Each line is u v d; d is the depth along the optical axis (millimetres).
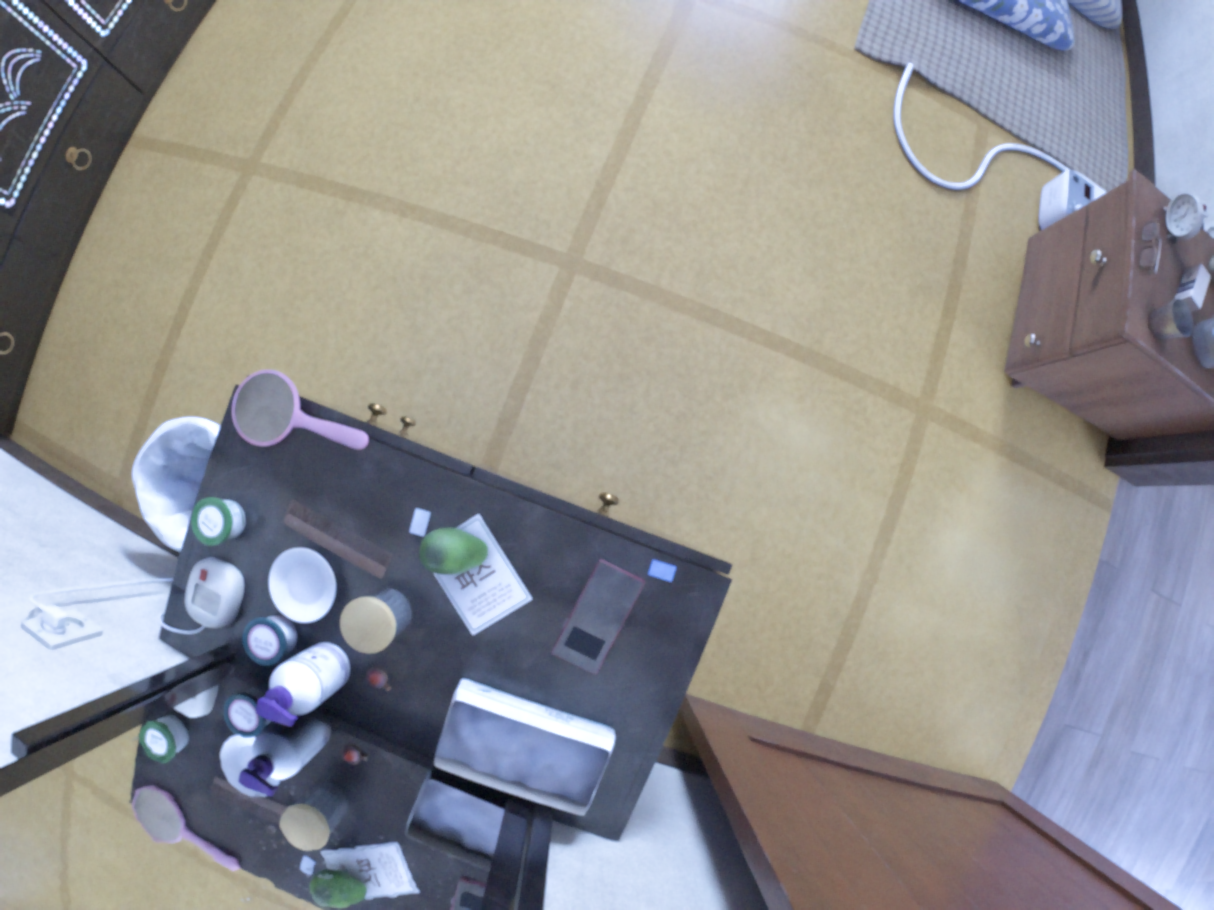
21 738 416
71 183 1210
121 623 833
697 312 1351
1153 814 1291
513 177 1365
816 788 970
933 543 1330
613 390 1345
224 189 1368
